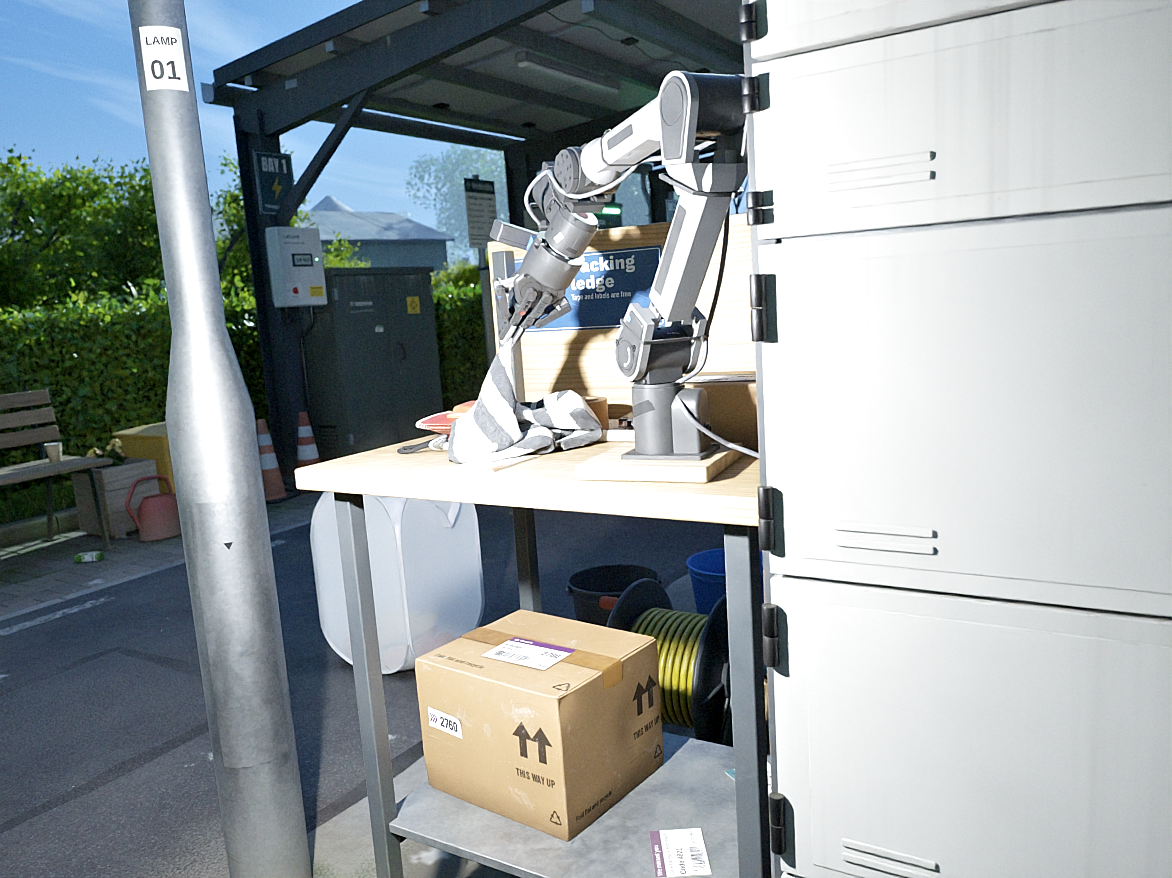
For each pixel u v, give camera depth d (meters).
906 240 0.700
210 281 1.581
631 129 1.015
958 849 0.757
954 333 0.691
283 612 3.447
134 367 5.725
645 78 6.914
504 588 3.553
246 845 1.691
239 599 1.623
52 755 2.412
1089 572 0.670
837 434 0.753
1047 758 0.707
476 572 2.955
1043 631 0.695
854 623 0.772
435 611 2.784
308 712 2.566
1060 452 0.667
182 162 1.534
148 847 1.956
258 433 5.514
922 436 0.717
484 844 1.300
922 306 0.700
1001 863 0.740
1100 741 0.685
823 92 0.713
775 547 0.801
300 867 1.747
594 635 1.481
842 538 0.764
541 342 1.606
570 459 1.199
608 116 7.716
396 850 1.385
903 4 0.673
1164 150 0.603
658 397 1.053
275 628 1.689
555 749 1.273
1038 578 0.689
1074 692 0.689
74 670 3.004
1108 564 0.662
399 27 5.387
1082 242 0.637
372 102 6.094
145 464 4.951
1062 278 0.647
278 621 1.703
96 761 2.361
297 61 5.717
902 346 0.713
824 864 0.826
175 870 1.867
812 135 0.723
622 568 2.898
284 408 6.160
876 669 0.769
